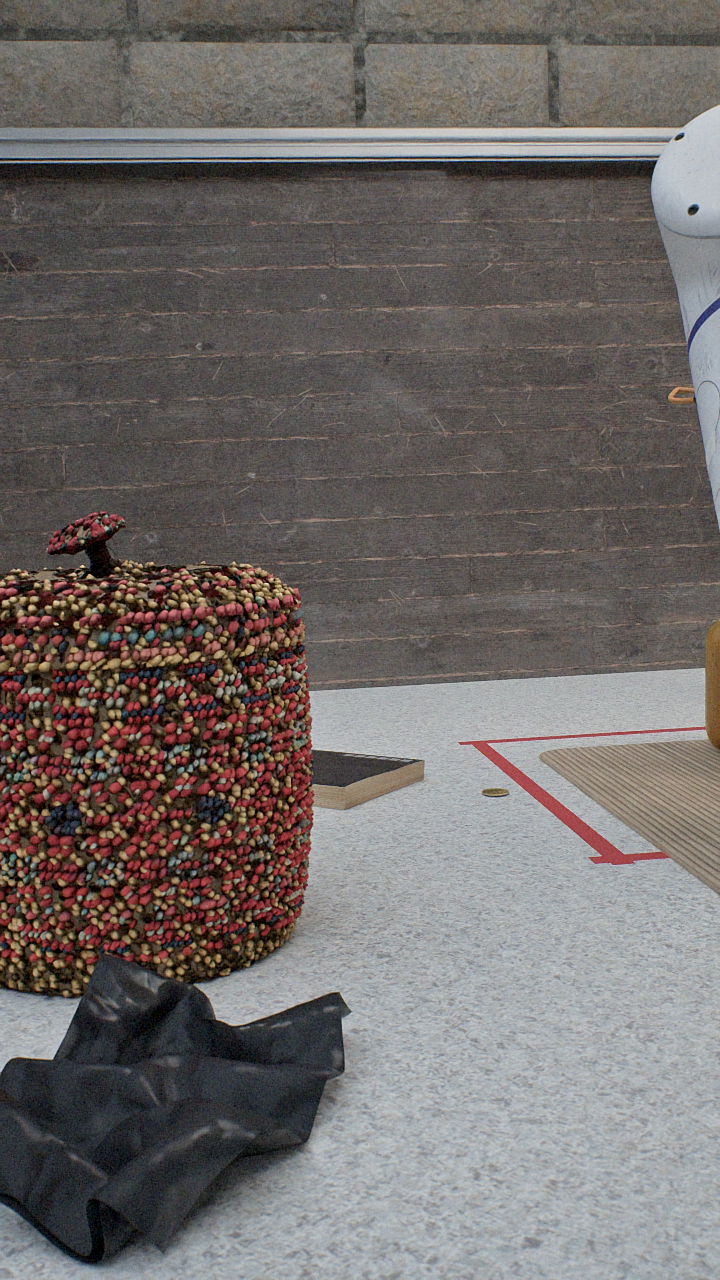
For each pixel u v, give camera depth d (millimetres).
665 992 523
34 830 525
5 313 1333
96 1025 446
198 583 550
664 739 1061
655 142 1384
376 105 1630
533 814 827
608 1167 389
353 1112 431
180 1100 383
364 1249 351
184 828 533
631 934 594
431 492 1414
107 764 521
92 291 1343
